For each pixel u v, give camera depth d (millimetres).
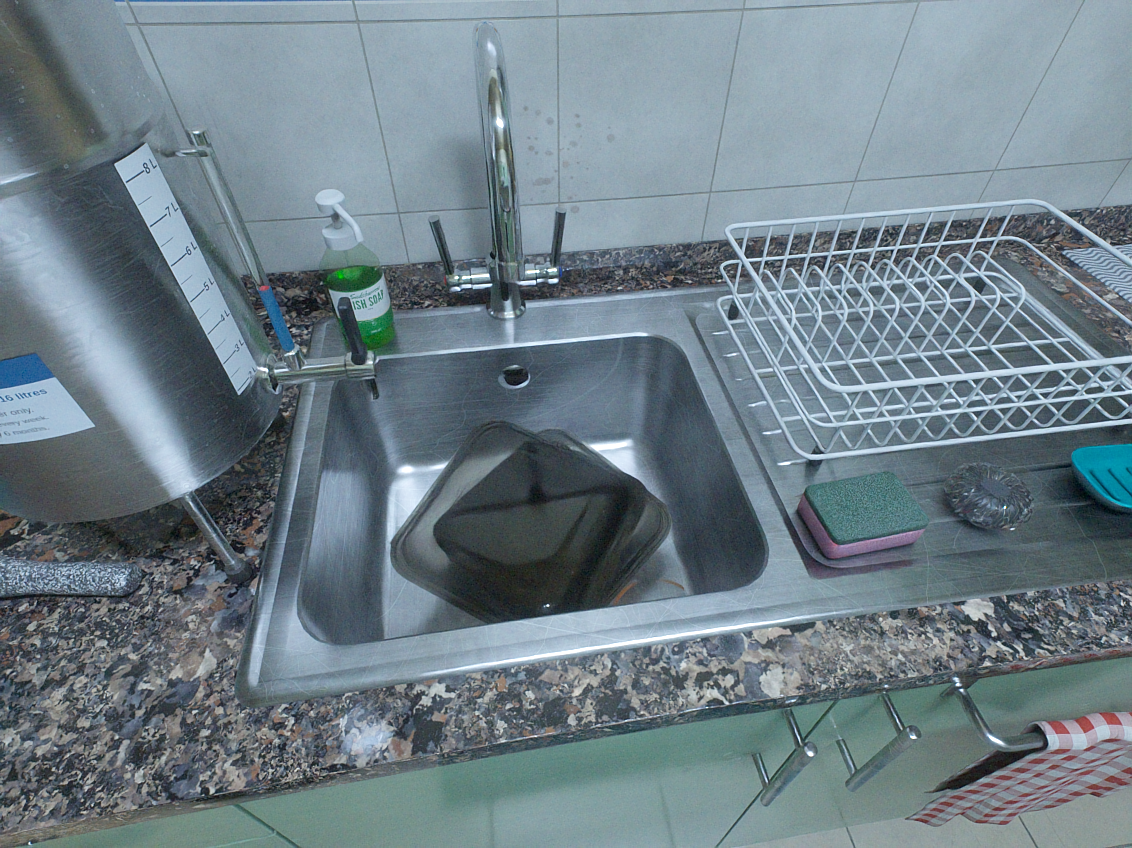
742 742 628
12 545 579
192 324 422
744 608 537
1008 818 764
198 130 380
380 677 492
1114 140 861
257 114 671
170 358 414
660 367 825
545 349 794
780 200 842
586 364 820
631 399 874
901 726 563
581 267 862
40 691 489
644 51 685
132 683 493
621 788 682
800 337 808
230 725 472
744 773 719
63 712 479
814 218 766
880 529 562
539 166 756
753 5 671
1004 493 593
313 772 450
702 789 742
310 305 839
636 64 693
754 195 830
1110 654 534
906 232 908
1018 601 549
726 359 776
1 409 374
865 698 585
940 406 721
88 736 467
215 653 509
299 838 615
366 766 453
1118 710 760
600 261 860
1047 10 726
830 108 764
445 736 467
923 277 858
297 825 585
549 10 644
